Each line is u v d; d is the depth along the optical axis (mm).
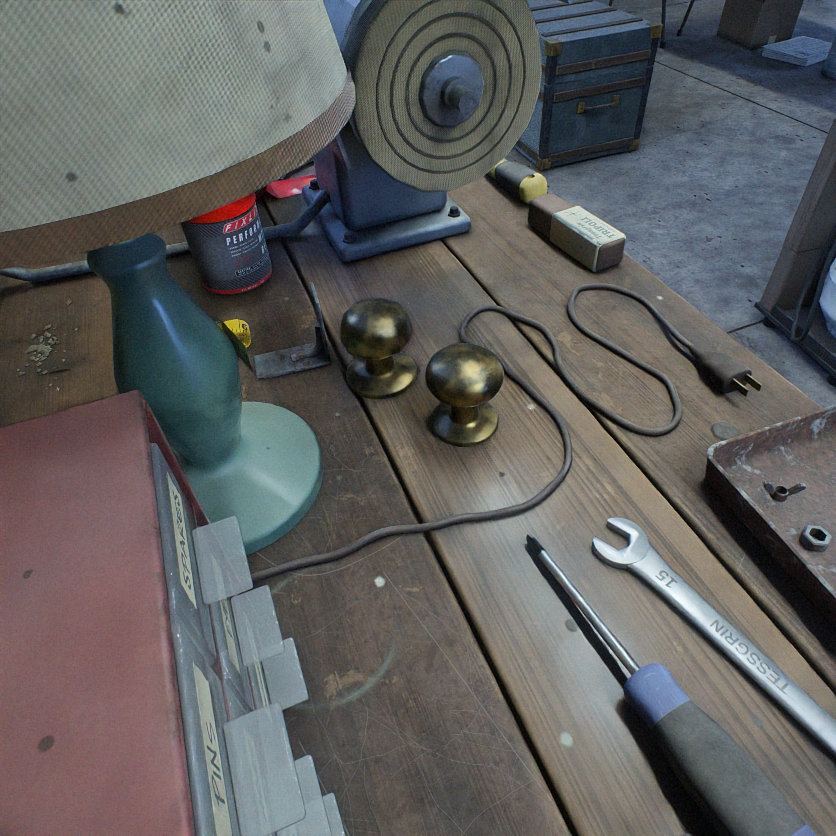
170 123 183
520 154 2906
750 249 2225
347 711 326
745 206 2447
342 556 391
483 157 482
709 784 271
